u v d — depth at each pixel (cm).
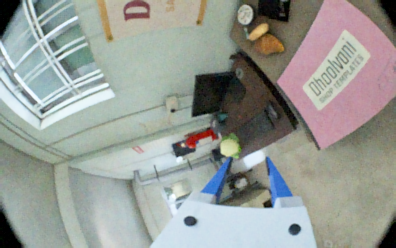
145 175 373.9
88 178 161.2
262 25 32.5
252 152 90.0
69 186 84.7
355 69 12.9
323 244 62.0
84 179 148.5
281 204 5.5
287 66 35.5
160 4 33.8
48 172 73.5
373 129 33.1
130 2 27.5
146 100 83.1
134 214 276.6
